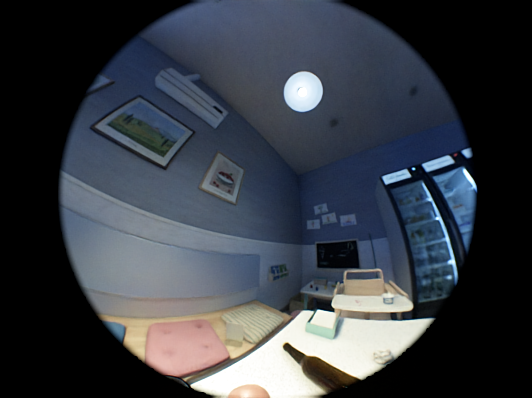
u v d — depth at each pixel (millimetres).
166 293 388
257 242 1210
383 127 1355
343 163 2258
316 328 214
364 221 1528
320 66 868
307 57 798
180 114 802
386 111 1087
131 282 271
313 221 2224
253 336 355
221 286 679
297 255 1886
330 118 1538
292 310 1155
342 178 2148
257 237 1250
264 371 85
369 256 1237
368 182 1709
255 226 1277
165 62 601
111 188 334
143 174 518
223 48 718
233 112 1518
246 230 1154
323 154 2309
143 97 475
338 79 958
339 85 1028
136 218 435
